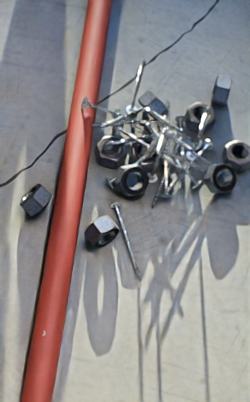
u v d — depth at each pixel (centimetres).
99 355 98.6
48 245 102.0
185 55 119.0
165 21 121.6
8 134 111.5
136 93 111.3
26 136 111.5
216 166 107.2
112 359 98.4
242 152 111.1
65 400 96.0
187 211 107.6
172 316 101.1
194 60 118.6
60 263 99.8
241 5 124.0
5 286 101.9
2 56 117.2
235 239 106.2
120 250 104.7
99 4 117.6
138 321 100.7
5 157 109.9
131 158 109.0
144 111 114.2
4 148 110.5
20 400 95.8
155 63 118.0
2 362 97.7
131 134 112.4
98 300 101.7
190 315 101.3
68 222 102.3
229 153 109.7
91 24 116.1
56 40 119.0
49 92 114.9
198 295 102.5
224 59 119.0
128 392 96.7
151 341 99.6
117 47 118.9
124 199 108.0
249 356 99.3
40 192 104.0
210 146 111.3
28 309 100.7
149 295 102.2
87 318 100.6
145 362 98.4
